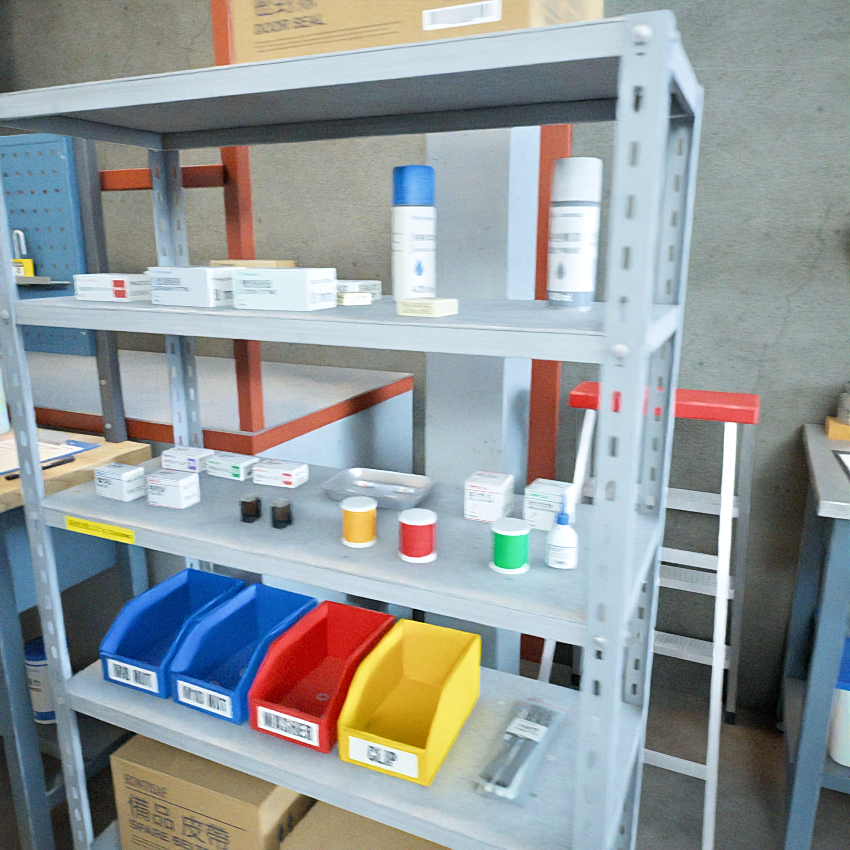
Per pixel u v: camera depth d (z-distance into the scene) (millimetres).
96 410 1735
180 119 1240
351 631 1378
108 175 1535
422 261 1085
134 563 1663
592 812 900
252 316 947
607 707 857
